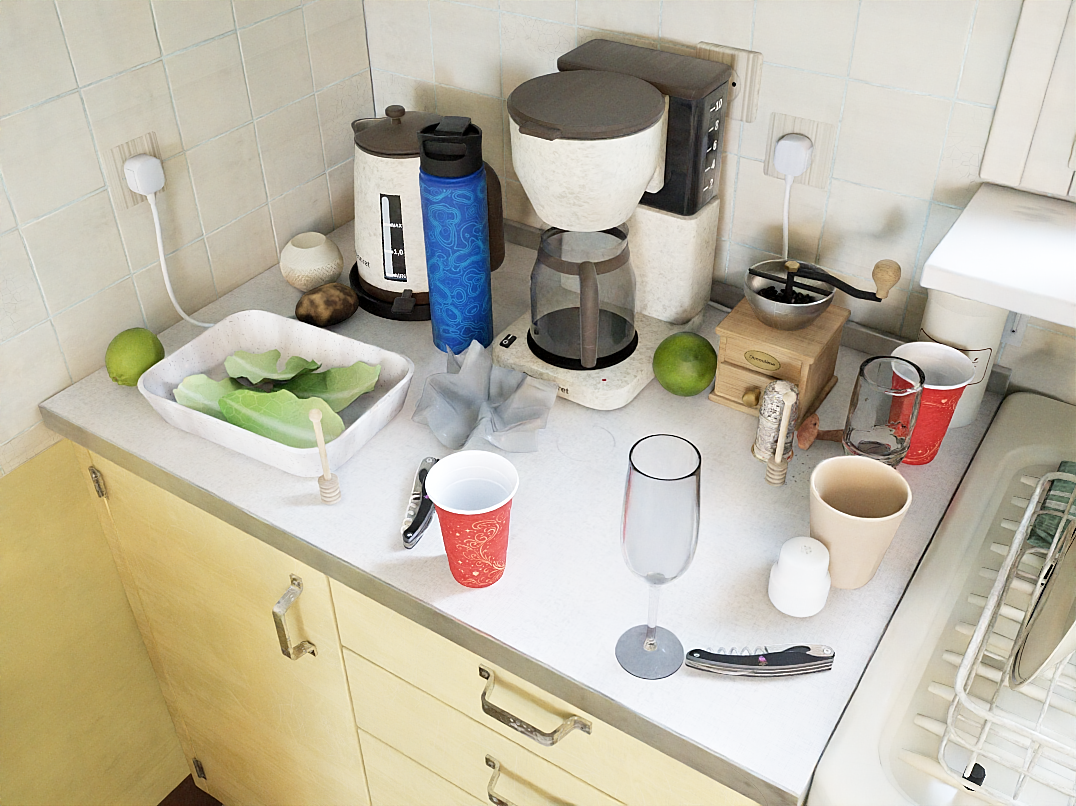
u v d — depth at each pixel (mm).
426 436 1123
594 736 930
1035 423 1109
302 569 1073
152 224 1229
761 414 1061
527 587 949
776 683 862
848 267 1208
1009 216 1009
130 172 1161
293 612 1136
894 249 1165
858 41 1070
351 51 1413
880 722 817
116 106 1138
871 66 1076
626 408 1159
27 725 1319
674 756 840
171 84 1188
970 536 979
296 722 1290
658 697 852
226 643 1283
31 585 1252
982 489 1027
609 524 1013
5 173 1056
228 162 1295
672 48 1188
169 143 1212
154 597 1335
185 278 1298
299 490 1056
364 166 1226
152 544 1251
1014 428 1102
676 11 1162
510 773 1053
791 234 1227
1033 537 979
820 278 1068
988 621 821
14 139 1052
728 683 863
